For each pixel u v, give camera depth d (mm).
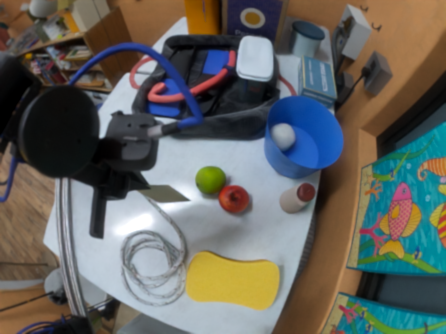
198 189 452
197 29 634
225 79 587
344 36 642
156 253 440
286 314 608
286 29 721
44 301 978
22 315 599
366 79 452
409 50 255
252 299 356
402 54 291
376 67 386
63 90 90
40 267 1308
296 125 535
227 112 557
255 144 525
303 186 375
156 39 1325
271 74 456
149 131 156
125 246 439
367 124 520
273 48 571
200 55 644
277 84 595
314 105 445
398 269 244
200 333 373
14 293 728
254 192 484
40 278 1266
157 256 437
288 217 463
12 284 798
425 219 220
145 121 162
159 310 393
